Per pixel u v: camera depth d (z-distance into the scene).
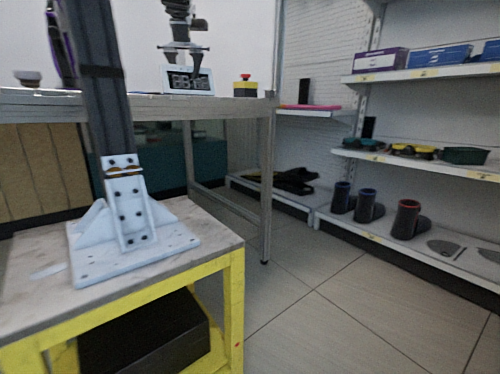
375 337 0.864
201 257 0.468
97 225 0.482
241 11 1.040
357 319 0.926
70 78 0.802
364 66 1.242
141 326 0.592
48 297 0.380
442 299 1.035
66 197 1.520
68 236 0.518
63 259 0.464
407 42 1.273
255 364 0.768
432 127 1.258
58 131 1.418
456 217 1.259
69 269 0.438
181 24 0.777
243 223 1.596
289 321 0.909
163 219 0.556
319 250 1.326
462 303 1.020
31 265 0.449
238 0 1.042
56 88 0.838
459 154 1.027
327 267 1.195
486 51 0.944
